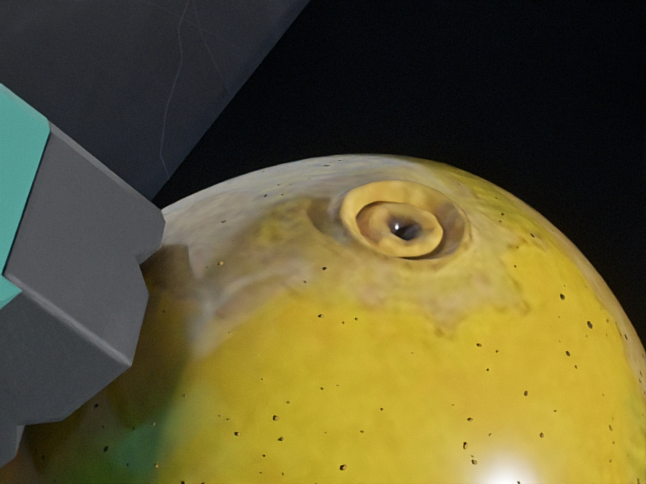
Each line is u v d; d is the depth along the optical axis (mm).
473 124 1361
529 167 1397
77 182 111
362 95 1312
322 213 114
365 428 107
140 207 114
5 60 211
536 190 1408
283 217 114
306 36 1275
